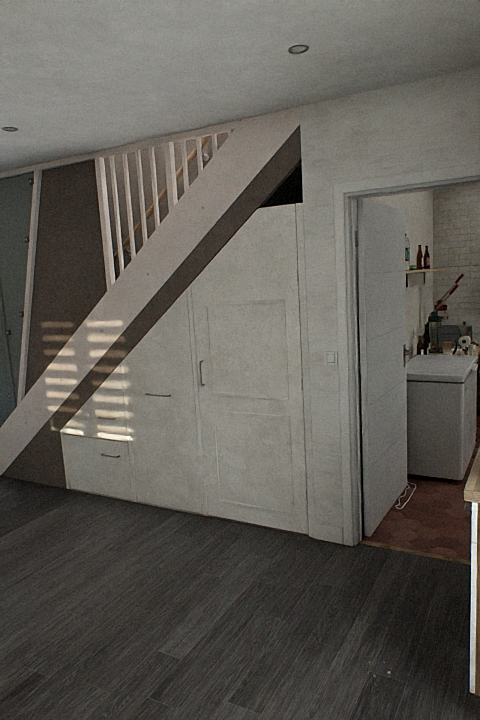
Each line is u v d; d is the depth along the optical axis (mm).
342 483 3209
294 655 2343
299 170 3491
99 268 3909
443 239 5993
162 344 3703
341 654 2332
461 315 6034
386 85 2708
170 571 3078
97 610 2748
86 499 4187
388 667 2241
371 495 3327
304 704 2073
